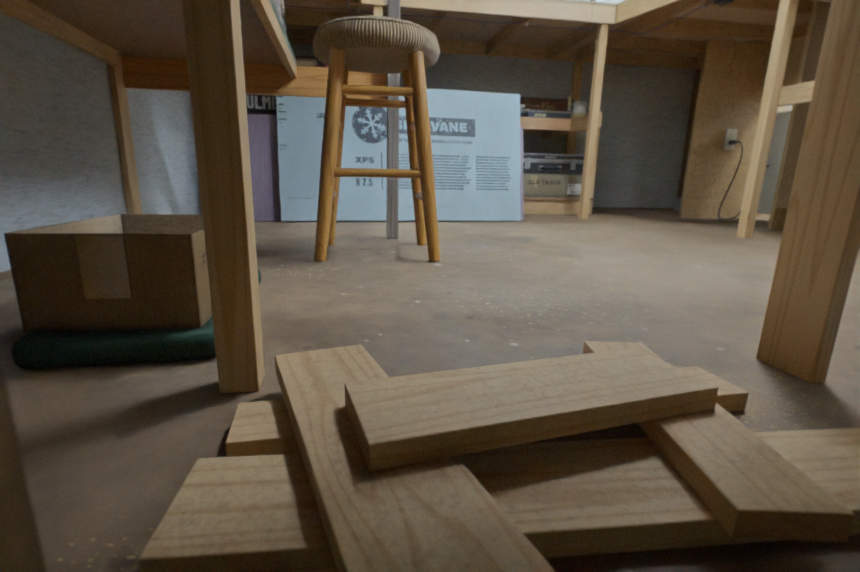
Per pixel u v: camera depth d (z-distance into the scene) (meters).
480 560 0.218
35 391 0.455
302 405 0.359
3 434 0.098
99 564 0.257
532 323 0.700
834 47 0.478
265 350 0.572
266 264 1.107
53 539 0.274
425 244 1.459
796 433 0.370
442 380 0.364
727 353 0.594
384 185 2.149
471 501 0.257
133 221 0.731
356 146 2.109
